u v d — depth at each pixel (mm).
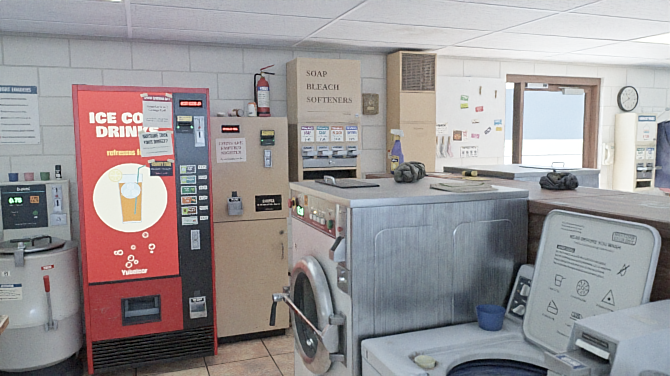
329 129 3997
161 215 3250
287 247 3897
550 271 1566
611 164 5474
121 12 3000
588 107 5437
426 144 4377
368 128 4450
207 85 3949
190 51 3883
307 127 3933
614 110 5416
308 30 3551
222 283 3748
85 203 3091
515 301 1734
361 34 3705
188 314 3362
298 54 4175
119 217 3165
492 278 1750
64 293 3135
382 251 1593
